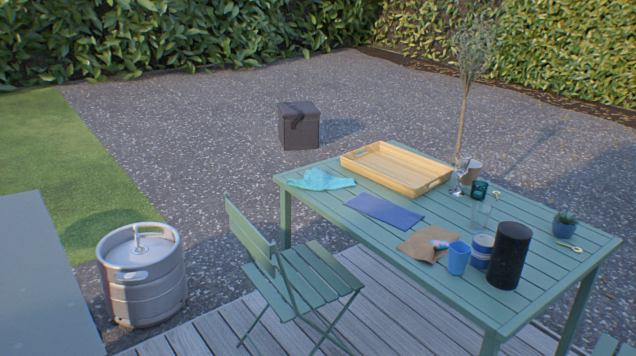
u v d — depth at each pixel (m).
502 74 6.614
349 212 1.792
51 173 3.607
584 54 5.815
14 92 5.532
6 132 4.358
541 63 6.279
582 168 4.021
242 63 7.343
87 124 4.627
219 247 2.786
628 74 5.448
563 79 6.092
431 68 7.421
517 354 2.095
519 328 1.274
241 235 1.695
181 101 5.420
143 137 4.358
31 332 0.962
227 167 3.814
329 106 5.421
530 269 1.497
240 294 2.411
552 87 6.305
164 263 2.085
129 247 2.215
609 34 5.487
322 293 1.773
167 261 2.098
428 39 7.698
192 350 2.058
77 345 0.941
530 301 1.364
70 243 2.770
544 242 1.643
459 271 1.442
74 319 1.007
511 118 5.226
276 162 3.935
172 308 2.211
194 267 2.603
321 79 6.569
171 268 2.134
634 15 5.223
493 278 1.395
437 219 1.765
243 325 2.205
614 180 3.819
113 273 2.019
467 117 5.209
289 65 7.317
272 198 3.359
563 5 5.904
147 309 2.119
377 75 6.892
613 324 2.294
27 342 0.937
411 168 2.165
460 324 2.256
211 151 4.106
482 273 1.471
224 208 3.208
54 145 4.111
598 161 4.165
